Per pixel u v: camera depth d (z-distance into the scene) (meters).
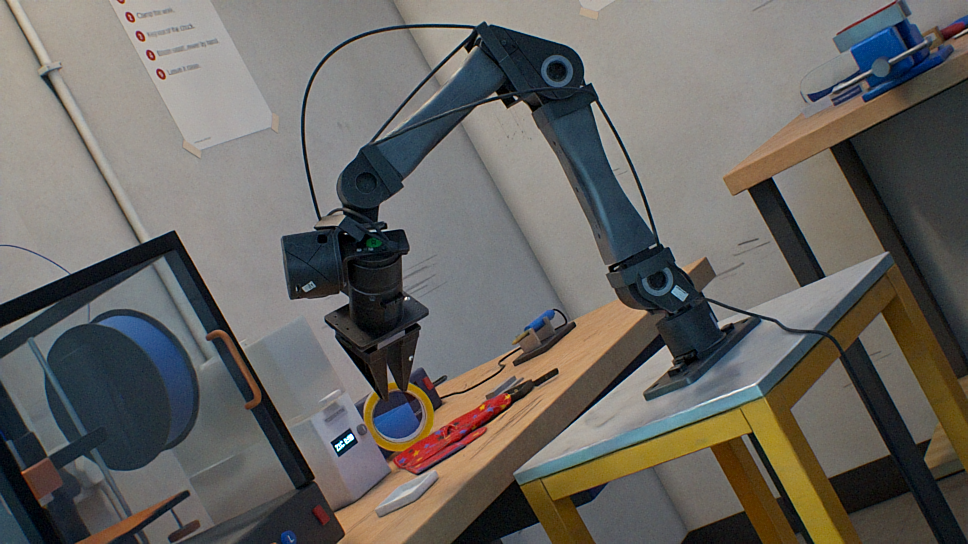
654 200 3.432
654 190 3.425
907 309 1.734
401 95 3.415
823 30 3.155
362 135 3.208
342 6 3.371
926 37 2.856
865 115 2.474
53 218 2.363
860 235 3.247
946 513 2.646
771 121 3.261
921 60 2.465
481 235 3.437
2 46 2.431
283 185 2.901
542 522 1.688
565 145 1.679
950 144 3.108
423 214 3.272
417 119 1.644
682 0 3.269
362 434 2.058
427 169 3.368
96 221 2.439
